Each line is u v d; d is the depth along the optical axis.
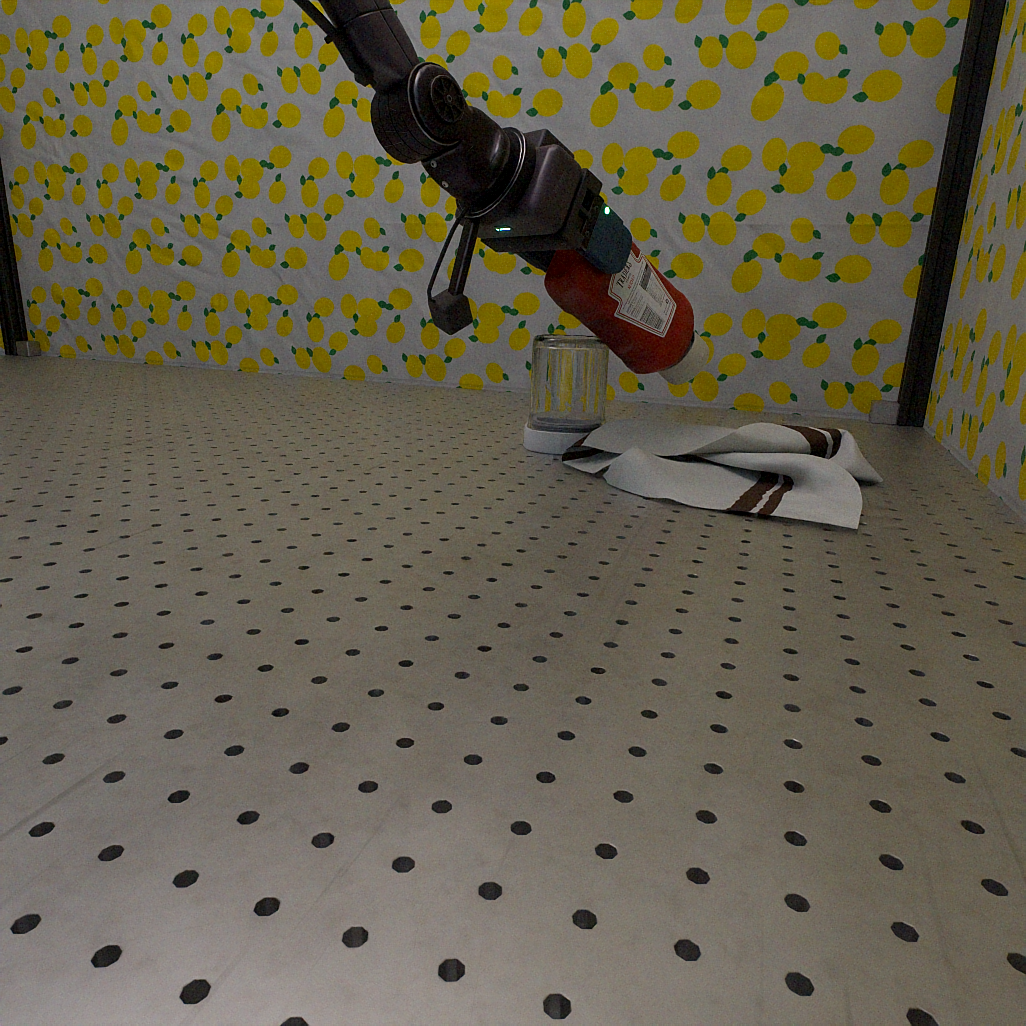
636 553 0.445
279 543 0.443
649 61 0.941
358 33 0.447
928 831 0.219
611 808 0.225
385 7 0.451
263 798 0.224
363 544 0.445
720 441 0.628
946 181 0.847
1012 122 0.704
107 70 1.205
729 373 1.008
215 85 1.148
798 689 0.296
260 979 0.166
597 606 0.368
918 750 0.259
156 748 0.246
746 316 0.982
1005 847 0.214
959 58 0.837
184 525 0.469
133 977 0.166
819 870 0.203
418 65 0.463
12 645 0.311
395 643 0.324
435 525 0.485
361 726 0.262
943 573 0.428
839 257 0.928
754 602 0.379
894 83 0.863
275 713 0.271
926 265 0.875
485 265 1.081
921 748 0.260
